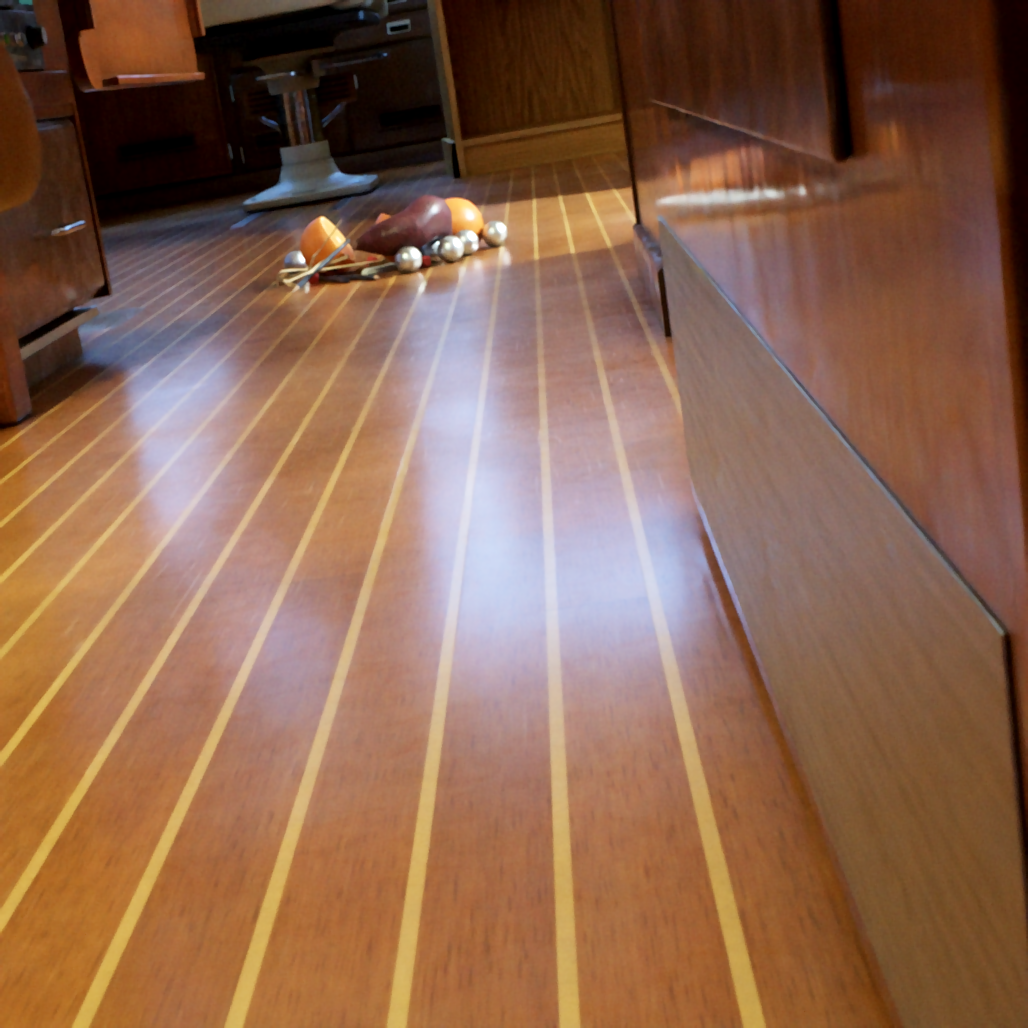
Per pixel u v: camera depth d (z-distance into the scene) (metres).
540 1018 0.605
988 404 0.301
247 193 6.841
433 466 1.488
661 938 0.644
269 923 0.710
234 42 5.194
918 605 0.387
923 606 0.381
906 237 0.351
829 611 0.541
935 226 0.323
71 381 2.404
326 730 0.915
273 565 1.260
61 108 2.588
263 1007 0.645
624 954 0.637
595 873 0.704
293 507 1.429
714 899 0.666
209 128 6.887
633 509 1.240
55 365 2.540
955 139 0.298
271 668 1.031
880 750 0.474
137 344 2.685
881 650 0.448
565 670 0.941
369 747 0.881
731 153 0.651
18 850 0.829
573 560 1.142
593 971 0.630
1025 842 0.318
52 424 2.066
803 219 0.490
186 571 1.286
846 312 0.438
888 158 0.358
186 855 0.790
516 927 0.671
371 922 0.696
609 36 5.655
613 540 1.171
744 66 0.539
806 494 0.558
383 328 2.384
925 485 0.367
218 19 5.184
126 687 1.043
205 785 0.869
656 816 0.746
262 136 6.865
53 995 0.682
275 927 0.706
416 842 0.762
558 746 0.840
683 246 0.948
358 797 0.821
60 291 2.443
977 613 0.327
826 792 0.619
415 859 0.745
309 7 5.154
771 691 0.796
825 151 0.408
